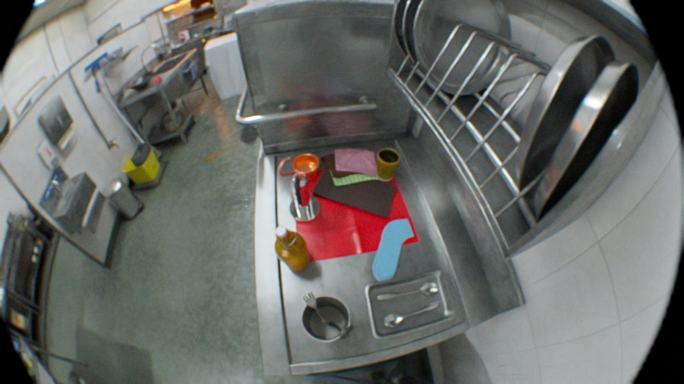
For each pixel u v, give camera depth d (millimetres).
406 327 547
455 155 325
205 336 1180
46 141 588
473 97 475
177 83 2114
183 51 3167
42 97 452
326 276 649
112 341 952
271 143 916
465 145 355
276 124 846
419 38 358
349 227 742
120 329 1048
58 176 795
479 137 330
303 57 644
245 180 1997
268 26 534
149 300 1270
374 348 517
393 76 497
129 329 1075
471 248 652
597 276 192
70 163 956
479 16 307
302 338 537
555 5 160
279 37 572
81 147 1097
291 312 582
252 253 1581
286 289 623
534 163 232
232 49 2426
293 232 601
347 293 617
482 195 273
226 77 2705
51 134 639
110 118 1509
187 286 1389
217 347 1145
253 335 1225
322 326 558
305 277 647
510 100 428
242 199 1871
